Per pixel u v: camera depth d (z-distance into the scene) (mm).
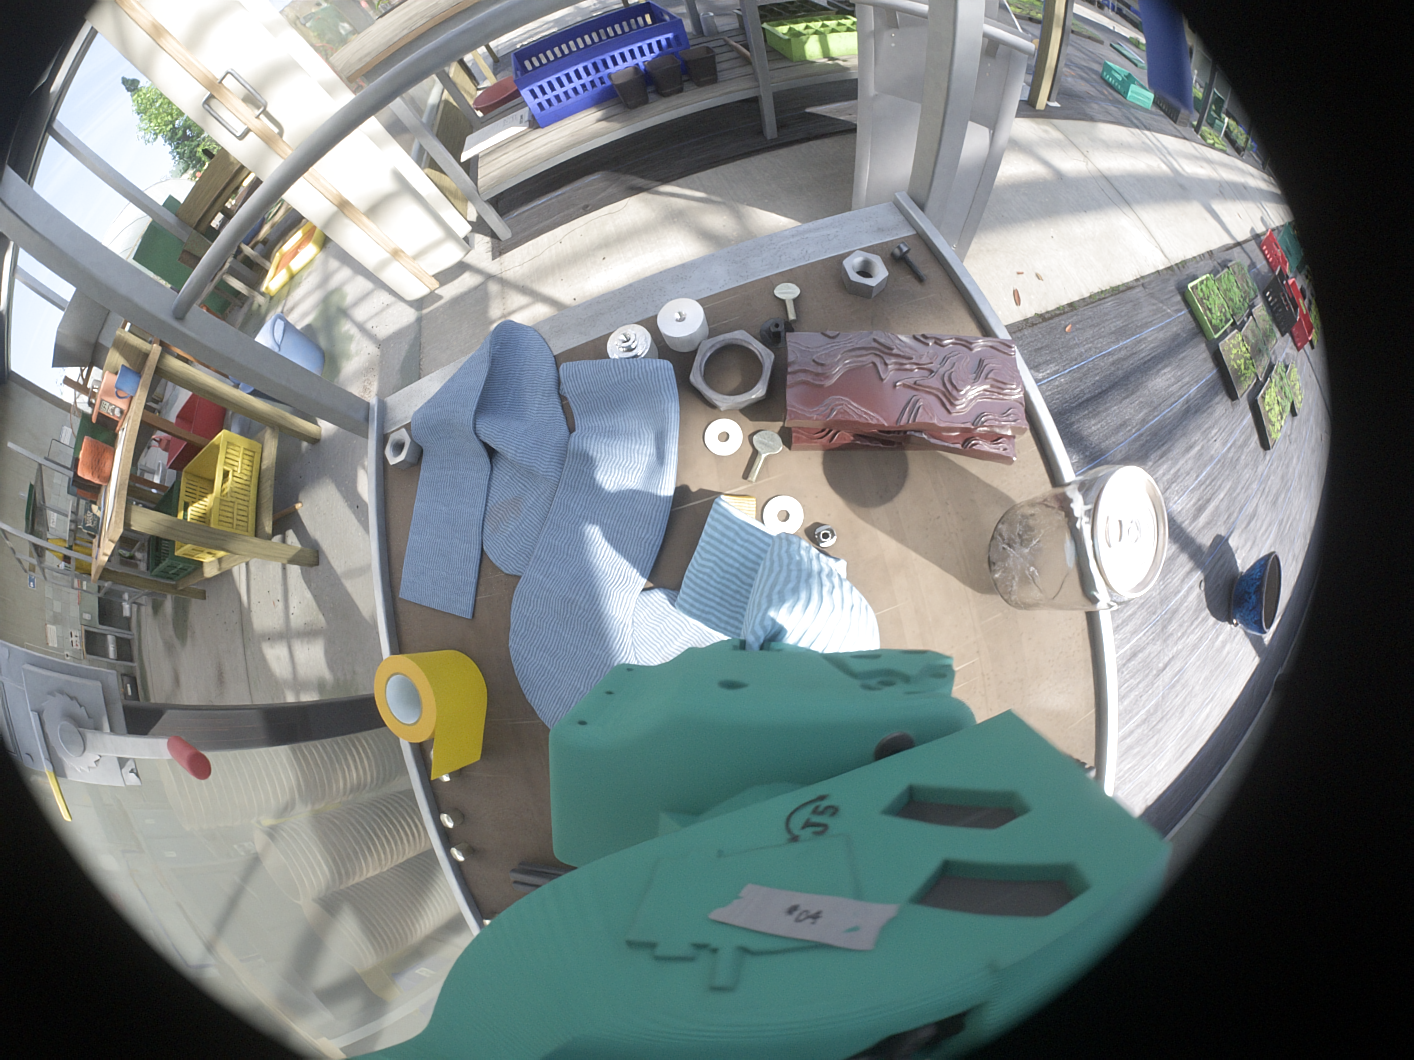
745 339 280
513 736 258
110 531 566
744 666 64
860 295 277
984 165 577
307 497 1438
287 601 1329
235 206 3496
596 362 297
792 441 256
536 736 254
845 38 936
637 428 295
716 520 245
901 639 208
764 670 61
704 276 322
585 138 1172
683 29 990
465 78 2065
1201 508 447
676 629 248
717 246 1181
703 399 292
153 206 1424
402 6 574
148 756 132
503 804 242
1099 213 781
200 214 1848
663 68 1020
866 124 683
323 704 475
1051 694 156
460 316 1420
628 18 1161
